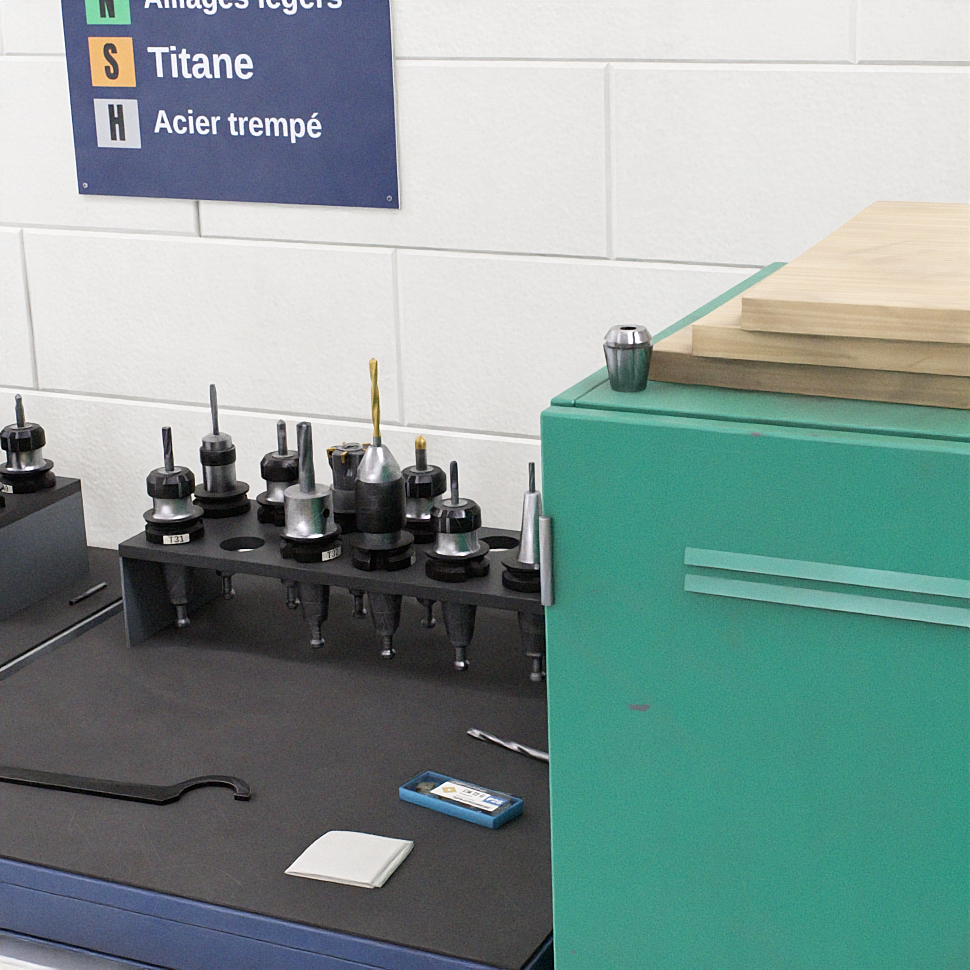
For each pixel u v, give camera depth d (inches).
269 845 64.86
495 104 80.37
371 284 85.20
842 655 48.16
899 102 73.38
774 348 49.67
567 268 81.05
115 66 87.53
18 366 94.77
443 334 84.38
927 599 46.82
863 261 52.97
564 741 52.27
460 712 74.57
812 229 76.15
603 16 77.38
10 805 68.30
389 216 83.89
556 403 50.52
